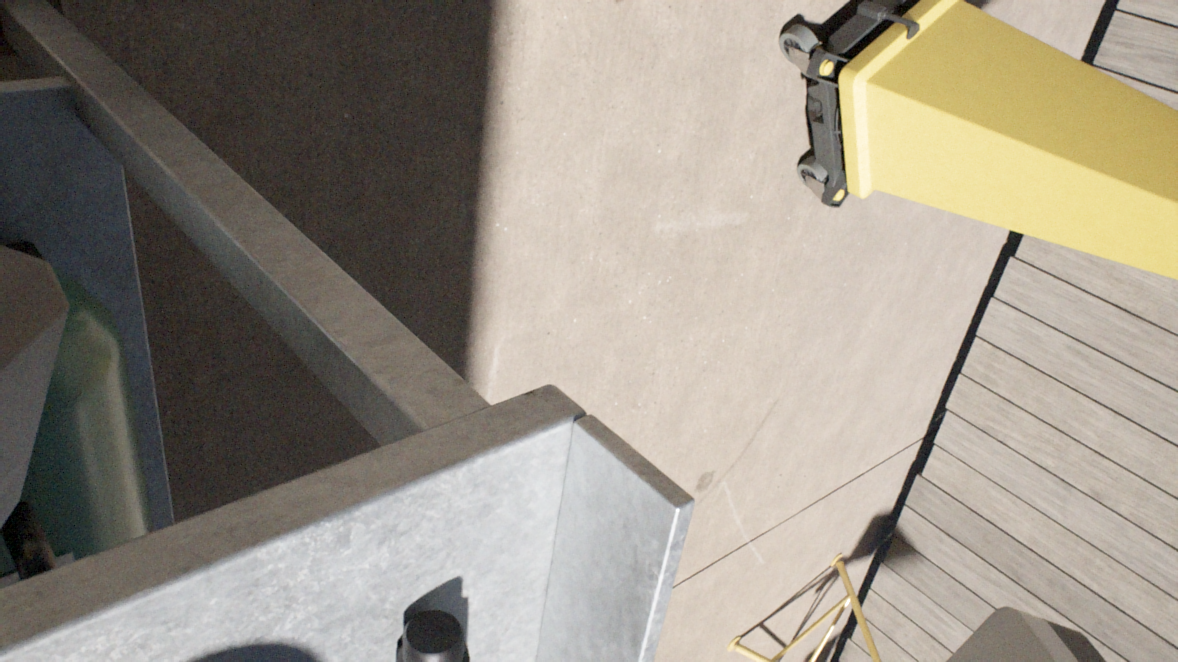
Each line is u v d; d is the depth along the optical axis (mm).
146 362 934
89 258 845
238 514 359
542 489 449
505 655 505
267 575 357
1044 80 1572
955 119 1569
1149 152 1453
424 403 463
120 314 891
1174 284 2514
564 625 493
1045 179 1531
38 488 631
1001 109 1556
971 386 3052
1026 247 2792
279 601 368
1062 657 70
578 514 454
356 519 374
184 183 625
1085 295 2699
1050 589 3035
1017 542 3080
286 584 366
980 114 1559
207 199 610
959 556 3265
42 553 595
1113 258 1555
